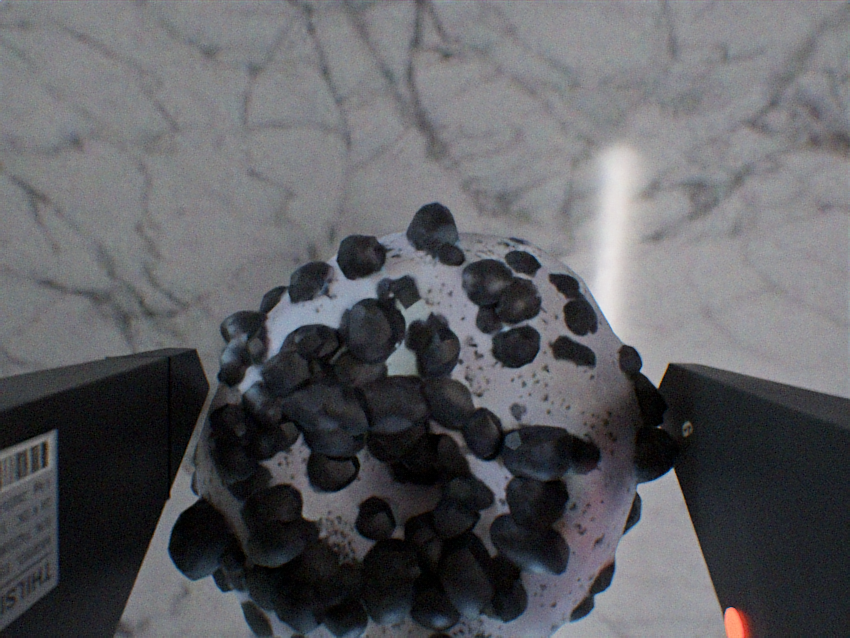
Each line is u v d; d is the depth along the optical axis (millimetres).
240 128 163
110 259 169
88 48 162
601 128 158
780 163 157
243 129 163
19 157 166
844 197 157
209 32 160
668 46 155
